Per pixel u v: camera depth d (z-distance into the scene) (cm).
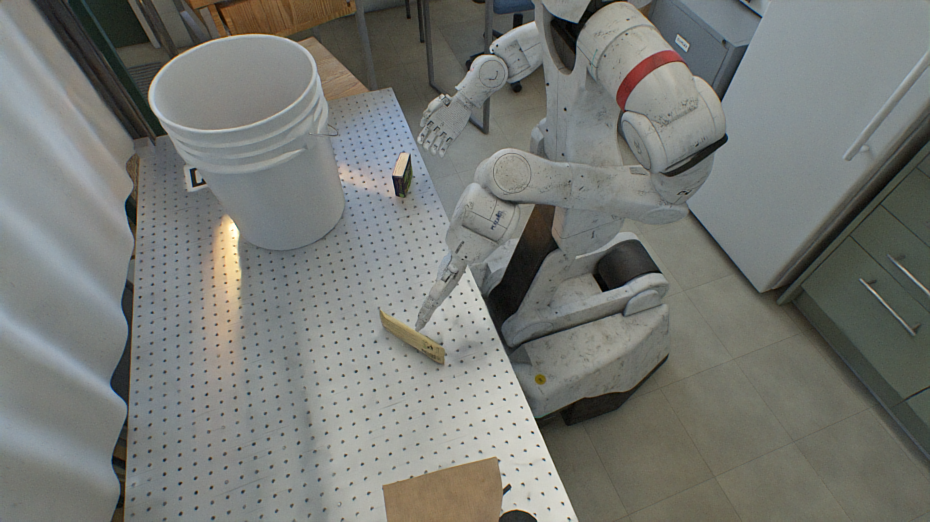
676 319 187.5
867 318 157.4
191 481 87.1
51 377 77.4
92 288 97.1
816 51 141.2
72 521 75.5
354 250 116.3
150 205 124.5
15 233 79.0
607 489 153.2
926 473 155.8
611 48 67.2
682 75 62.7
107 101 123.7
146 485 86.8
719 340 182.4
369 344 102.3
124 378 123.2
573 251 112.2
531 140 107.0
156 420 93.3
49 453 73.1
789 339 182.6
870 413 166.8
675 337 183.2
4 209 79.1
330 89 192.2
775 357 178.5
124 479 134.1
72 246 95.8
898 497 151.8
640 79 63.6
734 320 187.2
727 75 176.6
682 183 76.7
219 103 109.2
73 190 99.2
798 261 175.9
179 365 99.7
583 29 71.3
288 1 148.6
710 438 162.1
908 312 144.6
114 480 86.0
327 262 114.3
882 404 168.2
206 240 118.1
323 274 112.4
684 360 177.9
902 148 133.6
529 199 83.3
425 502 84.8
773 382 173.1
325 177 108.4
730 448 160.3
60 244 92.4
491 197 82.5
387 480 87.2
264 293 109.5
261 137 89.1
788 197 164.2
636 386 163.1
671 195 82.3
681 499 151.6
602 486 153.7
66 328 87.4
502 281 140.8
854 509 149.9
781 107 157.0
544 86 270.7
